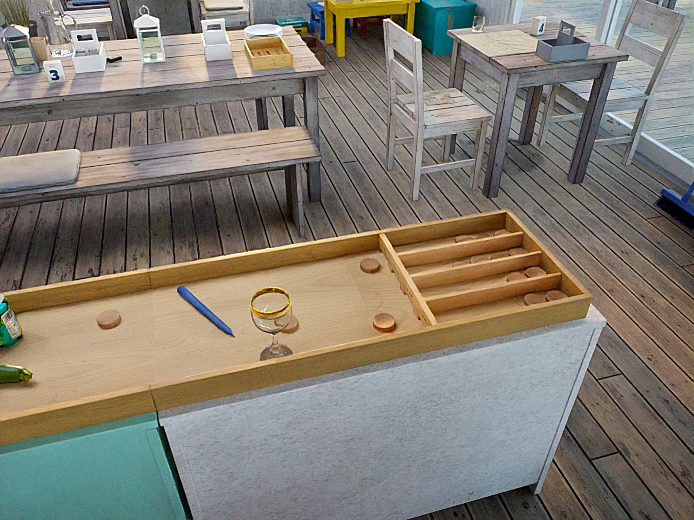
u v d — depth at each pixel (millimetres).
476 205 3196
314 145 2775
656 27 3203
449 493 1656
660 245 2884
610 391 2144
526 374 1400
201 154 2704
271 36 3084
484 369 1340
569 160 3625
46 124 4093
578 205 3191
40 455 1104
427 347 1263
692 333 2385
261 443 1273
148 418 1136
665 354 2300
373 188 3351
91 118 4174
